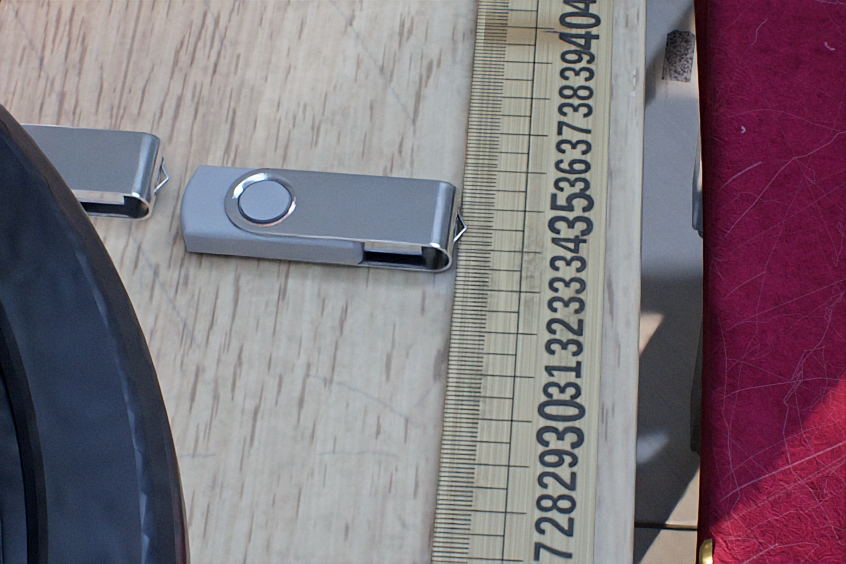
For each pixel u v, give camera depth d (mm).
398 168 452
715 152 453
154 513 214
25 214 235
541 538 395
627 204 444
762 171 445
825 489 401
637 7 476
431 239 429
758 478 403
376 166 452
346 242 430
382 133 457
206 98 464
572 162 445
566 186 441
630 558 398
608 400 417
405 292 434
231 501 407
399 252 435
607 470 409
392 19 476
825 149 447
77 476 216
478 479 403
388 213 433
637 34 471
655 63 1456
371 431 415
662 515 1258
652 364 1318
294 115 461
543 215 437
